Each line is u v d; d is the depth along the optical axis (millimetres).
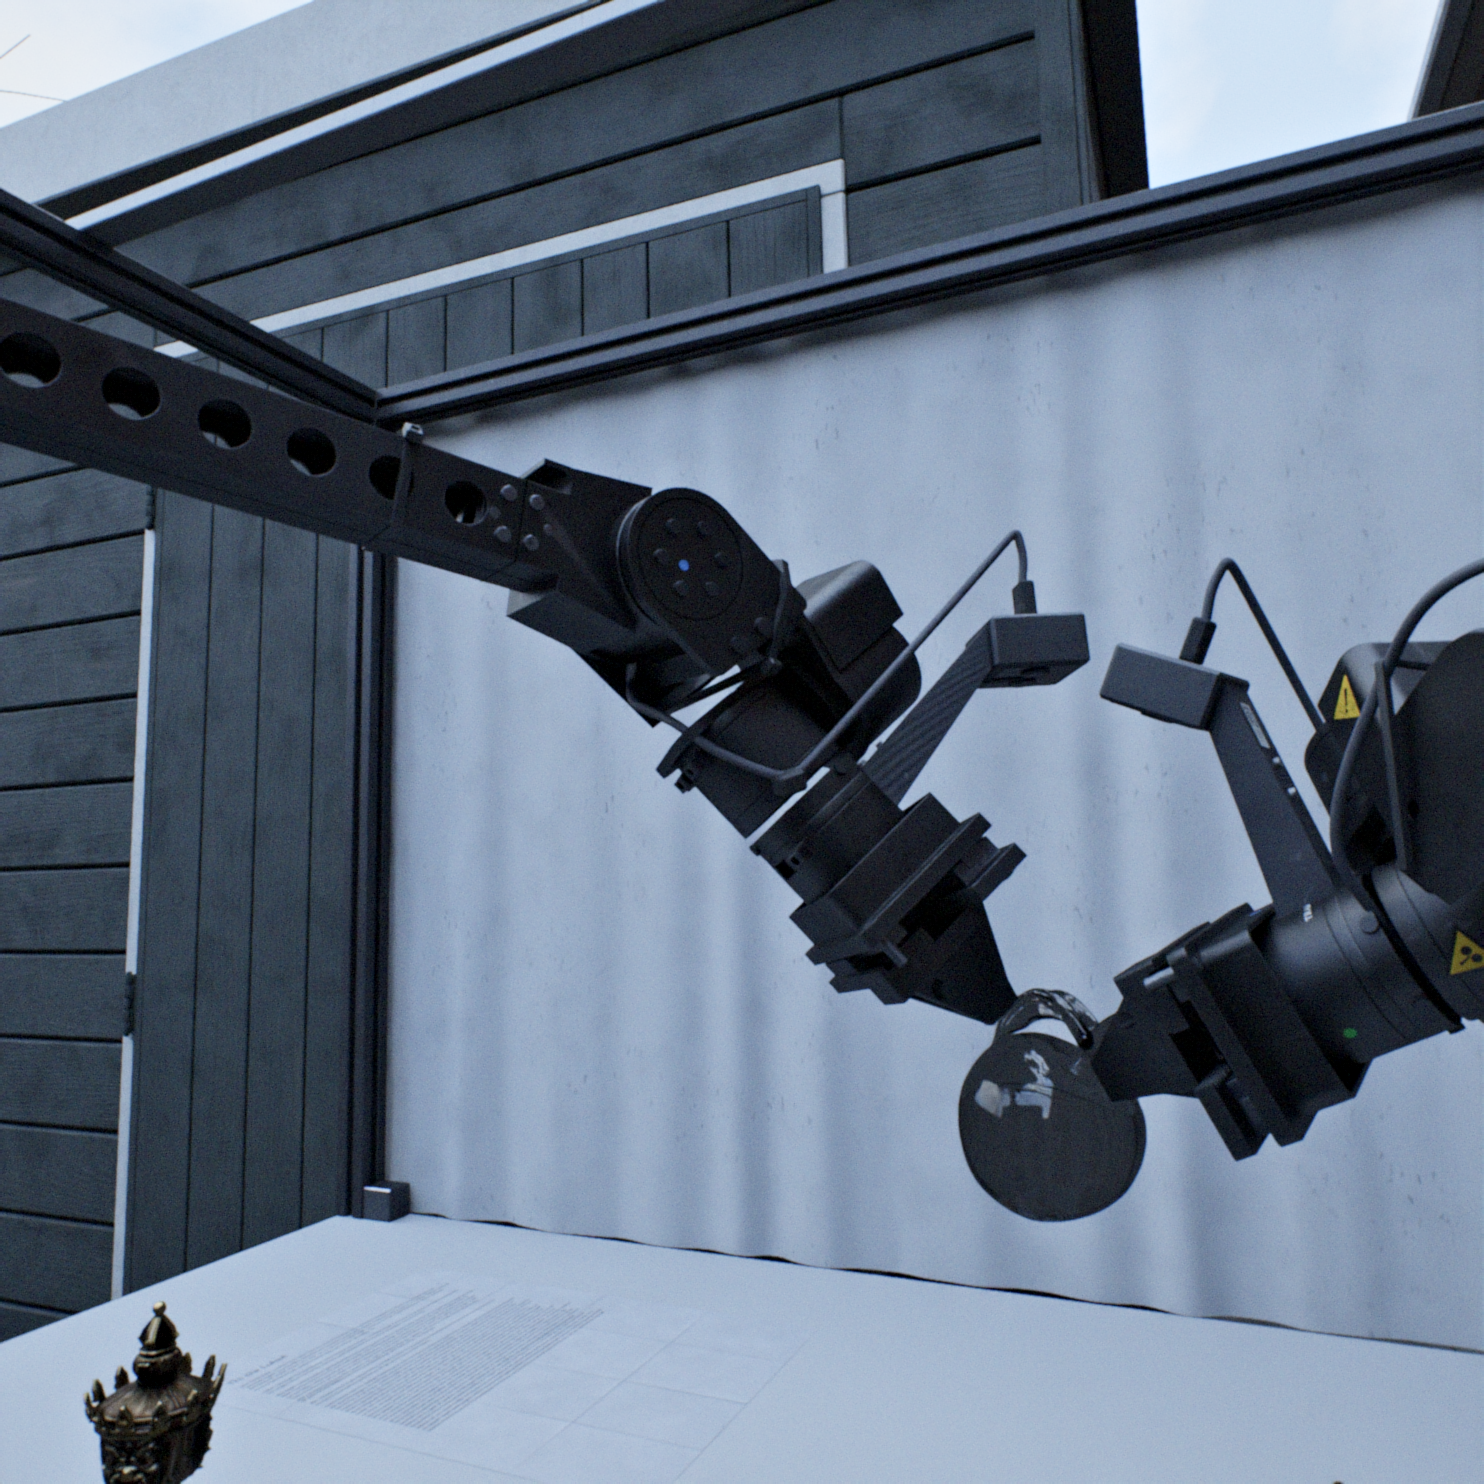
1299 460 1003
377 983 1354
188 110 1786
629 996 1235
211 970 1653
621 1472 729
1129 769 1040
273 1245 1211
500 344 1573
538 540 415
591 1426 791
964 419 1139
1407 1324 906
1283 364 1017
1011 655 476
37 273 1998
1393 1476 704
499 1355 914
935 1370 869
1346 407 993
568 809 1289
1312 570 989
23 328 327
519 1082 1287
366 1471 738
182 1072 1653
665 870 1225
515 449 1383
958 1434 769
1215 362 1045
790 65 1453
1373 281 996
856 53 1418
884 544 1165
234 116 1744
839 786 454
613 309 1506
